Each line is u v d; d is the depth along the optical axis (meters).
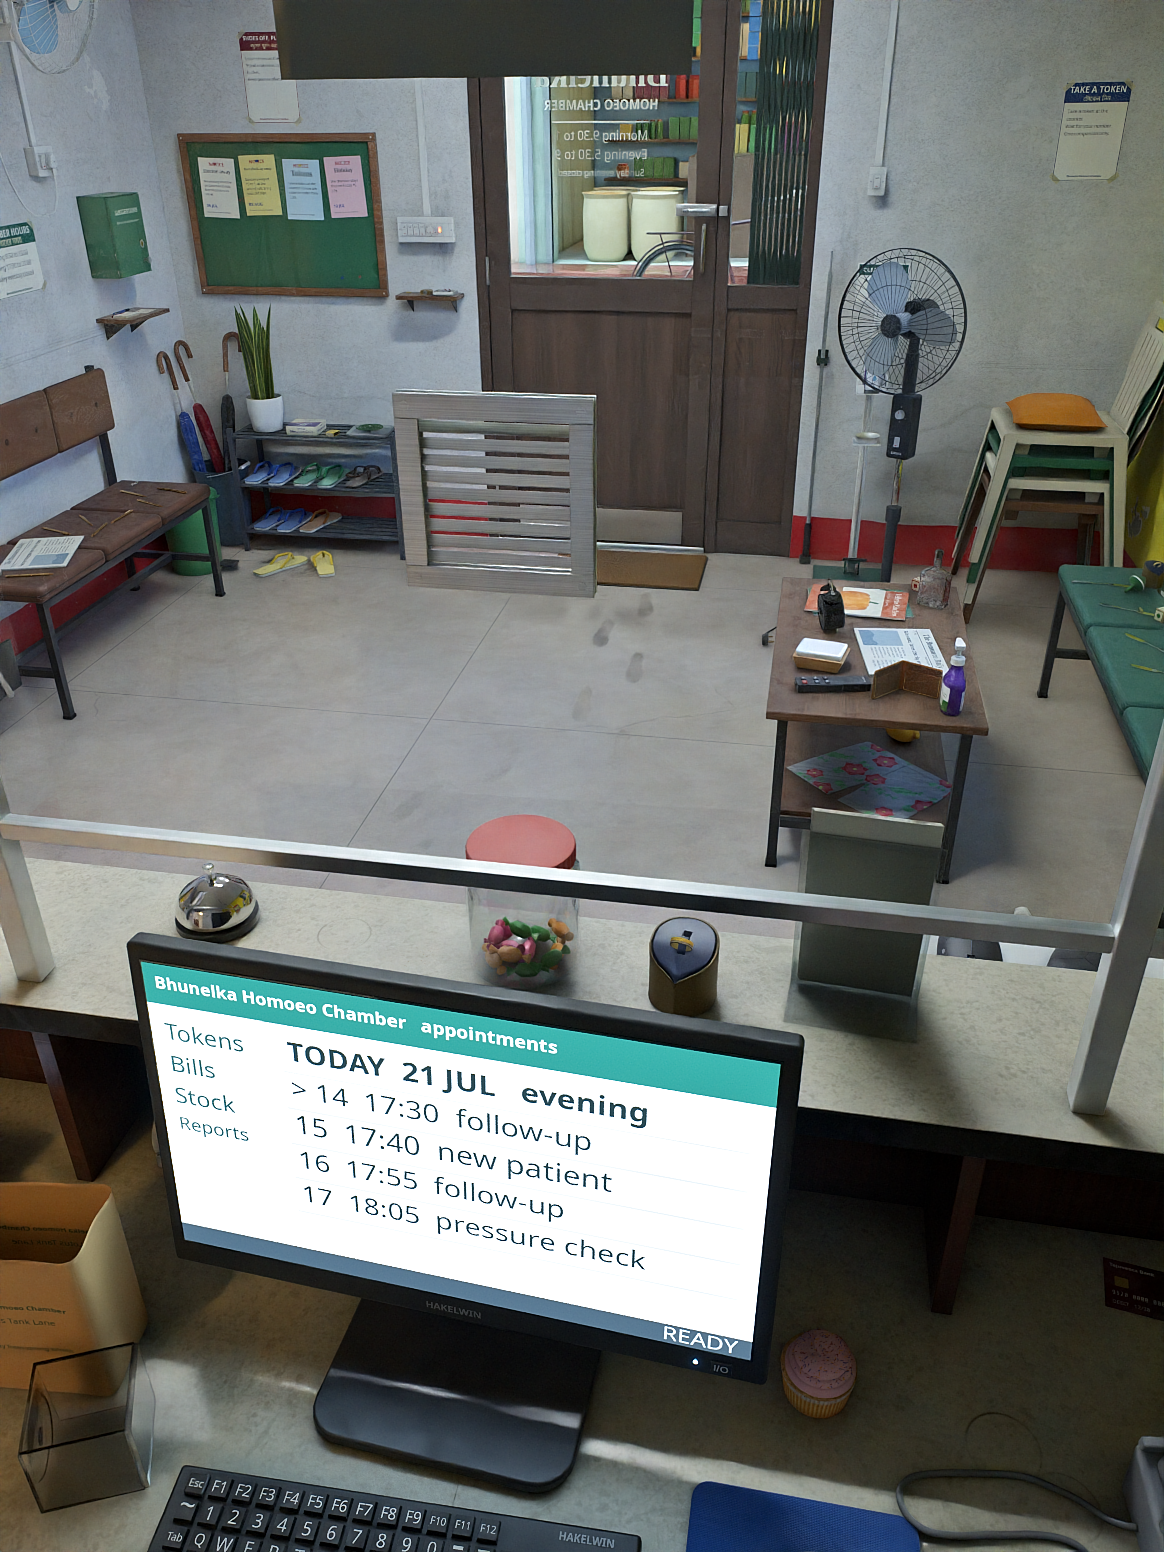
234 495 5.080
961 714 2.744
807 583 3.483
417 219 4.572
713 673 4.010
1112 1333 1.036
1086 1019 0.917
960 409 4.581
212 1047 0.901
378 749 3.565
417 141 4.475
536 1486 0.915
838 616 3.119
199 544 4.806
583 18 0.651
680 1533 0.896
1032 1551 0.882
